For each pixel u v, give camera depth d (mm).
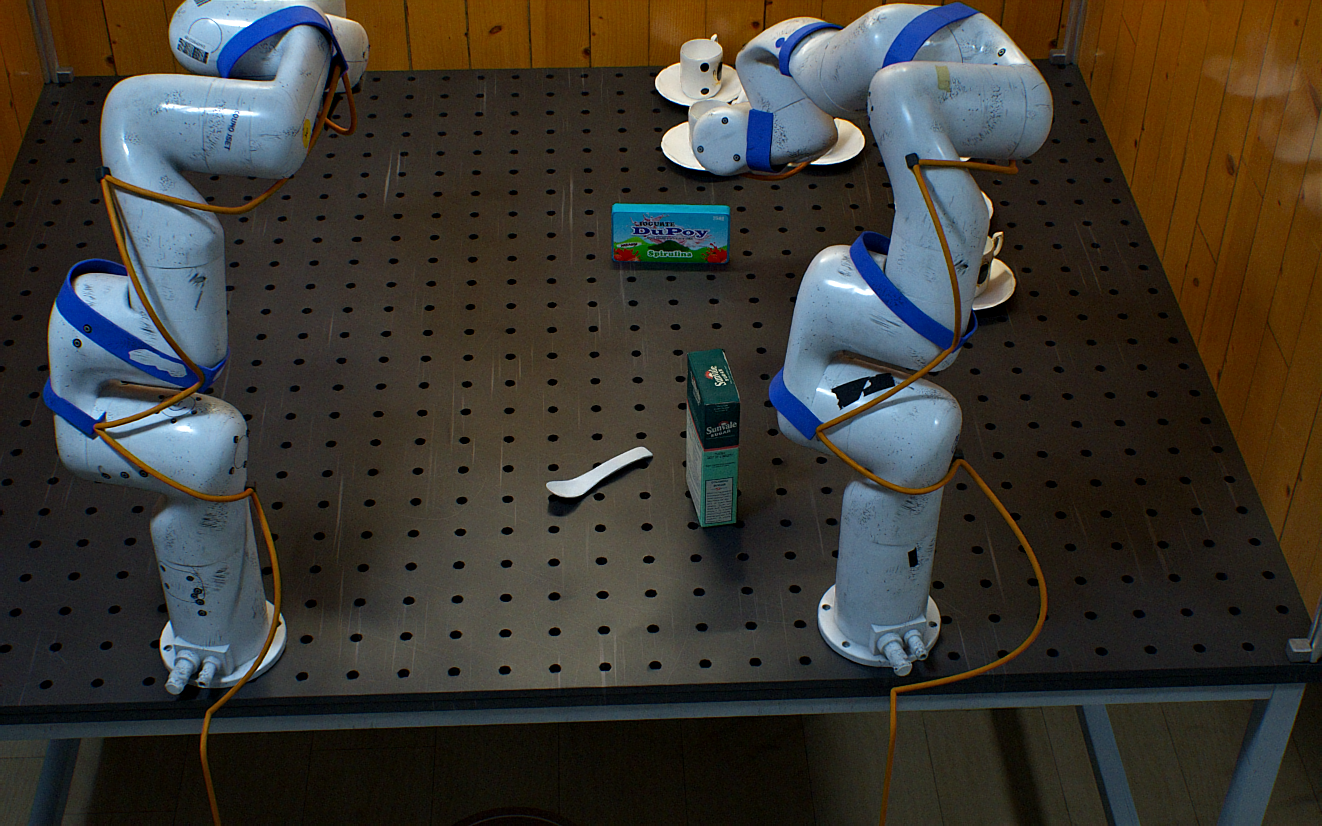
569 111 2793
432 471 2195
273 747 3011
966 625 2018
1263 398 2152
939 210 1716
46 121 2763
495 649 1987
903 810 2928
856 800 2942
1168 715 3077
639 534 2119
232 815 2909
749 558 2092
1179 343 2388
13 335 2380
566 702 1962
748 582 2064
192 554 1845
